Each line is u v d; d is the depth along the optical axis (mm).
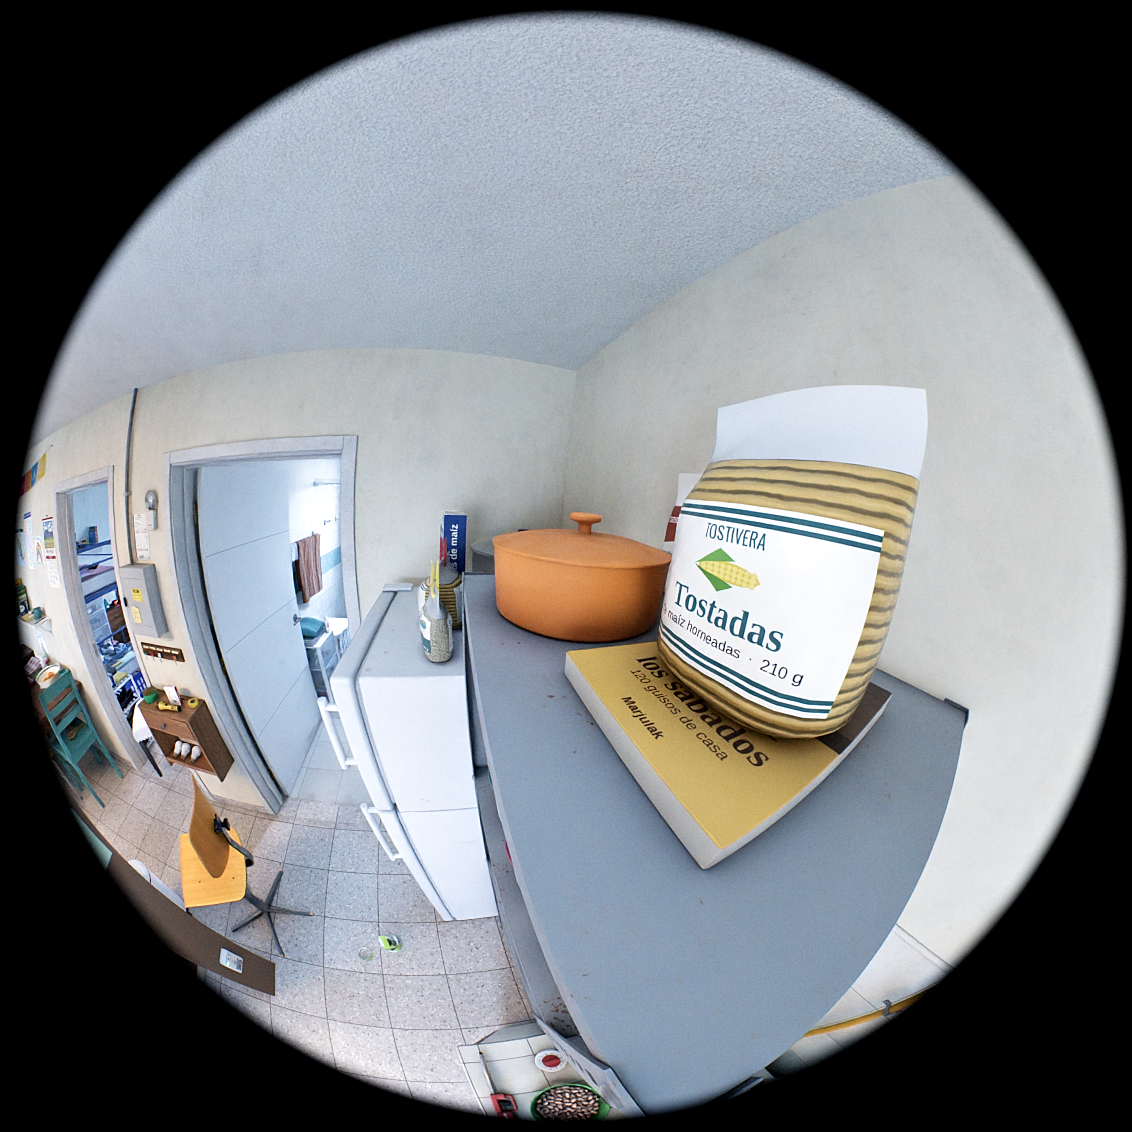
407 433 956
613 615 275
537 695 197
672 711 160
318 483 2347
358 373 828
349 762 536
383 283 479
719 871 78
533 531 347
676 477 594
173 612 660
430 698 538
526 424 1099
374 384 863
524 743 152
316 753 1611
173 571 635
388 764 535
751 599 129
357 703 490
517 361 1022
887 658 226
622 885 76
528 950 211
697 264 410
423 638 572
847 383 253
